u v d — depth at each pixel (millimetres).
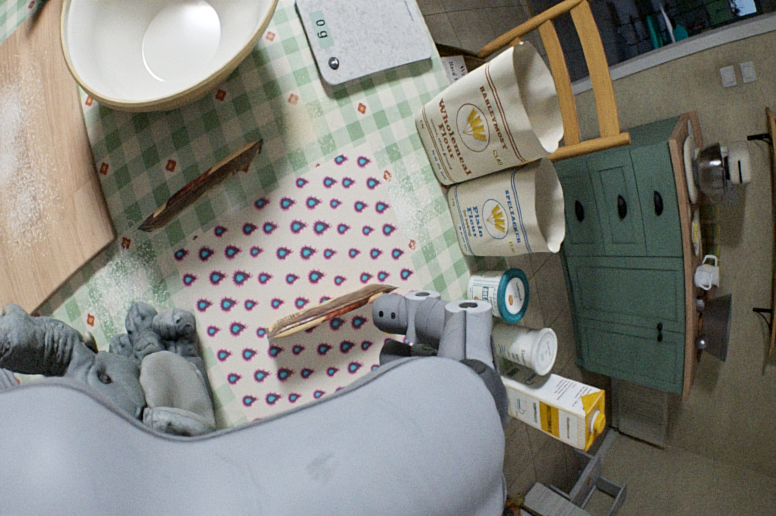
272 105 432
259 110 424
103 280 336
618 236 1345
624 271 1371
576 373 1963
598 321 1630
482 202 468
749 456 976
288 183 441
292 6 436
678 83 1069
